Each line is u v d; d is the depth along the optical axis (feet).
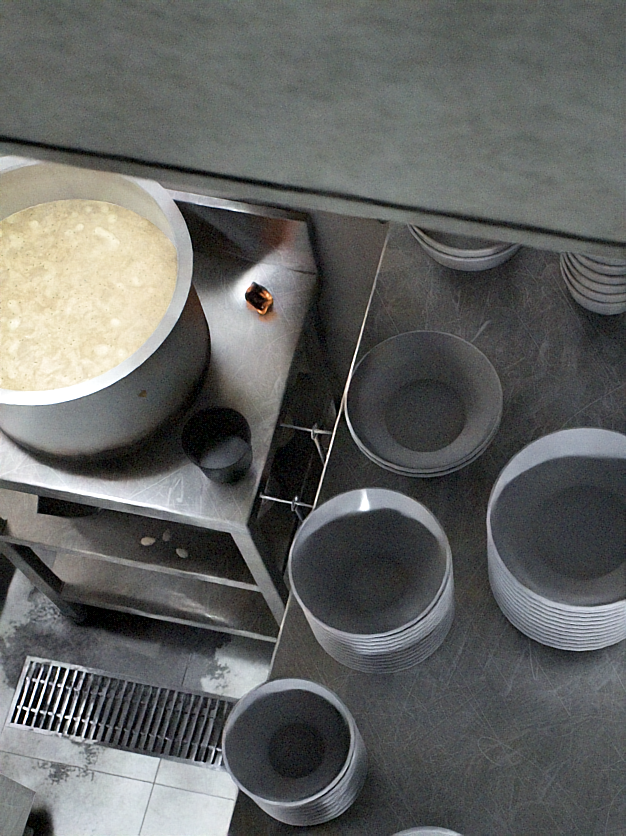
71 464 6.752
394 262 4.563
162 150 1.860
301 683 3.584
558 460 3.802
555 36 1.488
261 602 8.955
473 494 4.290
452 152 1.725
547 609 3.642
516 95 1.594
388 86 1.628
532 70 1.547
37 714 9.383
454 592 3.855
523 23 1.480
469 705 4.072
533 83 1.568
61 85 1.762
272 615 8.924
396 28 1.529
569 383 4.410
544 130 1.643
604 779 3.995
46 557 9.746
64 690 9.465
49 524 7.936
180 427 6.811
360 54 1.584
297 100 1.690
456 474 4.313
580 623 3.703
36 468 6.746
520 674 4.101
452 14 1.489
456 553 4.227
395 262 4.563
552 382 4.412
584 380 4.413
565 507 3.799
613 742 4.030
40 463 6.755
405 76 1.604
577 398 4.393
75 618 9.544
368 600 3.765
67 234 6.573
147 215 6.545
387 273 4.549
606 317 4.486
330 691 3.555
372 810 3.973
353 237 6.840
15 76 1.764
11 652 9.520
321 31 1.560
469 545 4.235
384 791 3.991
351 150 1.767
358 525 3.746
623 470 3.791
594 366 4.429
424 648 3.803
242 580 7.809
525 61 1.536
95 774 9.235
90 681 9.449
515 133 1.661
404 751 4.029
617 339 4.459
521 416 4.375
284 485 7.997
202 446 6.758
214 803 9.161
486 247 4.463
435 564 3.652
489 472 4.313
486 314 4.495
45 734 9.331
